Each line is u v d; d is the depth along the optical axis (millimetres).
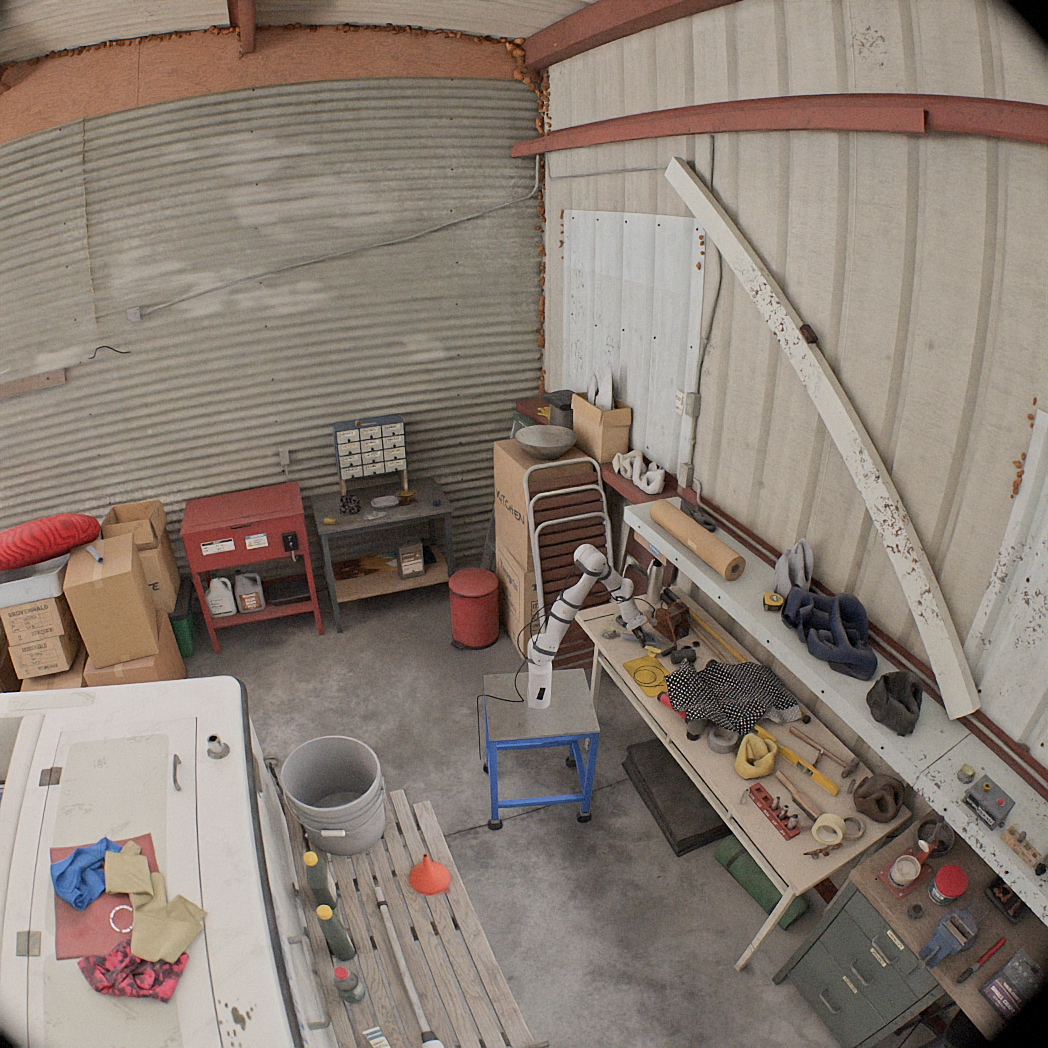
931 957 1096
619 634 2820
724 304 2505
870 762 2033
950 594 1653
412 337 4007
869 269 1741
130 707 1658
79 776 1361
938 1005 1435
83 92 2539
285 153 3222
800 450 2258
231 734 1610
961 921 1109
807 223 1945
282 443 3999
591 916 2296
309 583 3886
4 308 2898
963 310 1428
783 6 1652
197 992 894
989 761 1415
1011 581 1430
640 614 2922
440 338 4075
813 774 1971
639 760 2927
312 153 3280
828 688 1831
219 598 3795
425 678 3714
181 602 3734
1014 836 1127
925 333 1589
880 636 1961
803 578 2167
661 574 2948
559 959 2113
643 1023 1810
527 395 4463
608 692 3582
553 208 3776
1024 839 1106
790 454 2309
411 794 2930
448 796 2924
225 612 3849
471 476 4581
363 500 4097
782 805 1899
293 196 3363
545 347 4307
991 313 1357
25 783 1296
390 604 4393
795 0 1560
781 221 2072
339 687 3627
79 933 936
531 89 3461
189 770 1457
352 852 1785
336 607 4008
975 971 1039
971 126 1037
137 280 3209
